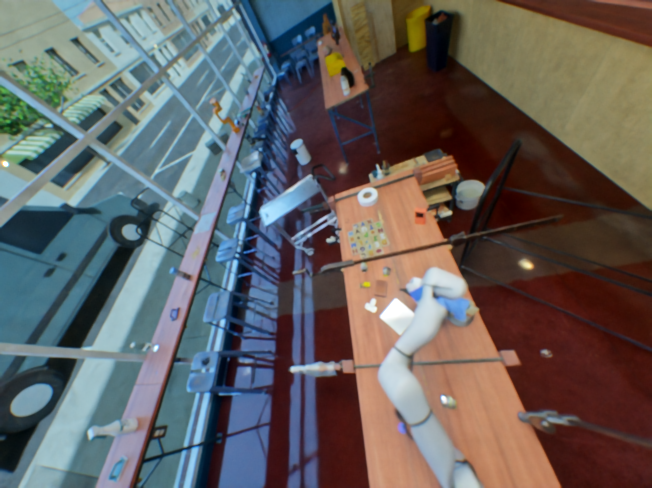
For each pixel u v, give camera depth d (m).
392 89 4.442
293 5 6.723
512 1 2.389
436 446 0.554
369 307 1.268
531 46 2.432
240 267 3.350
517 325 1.745
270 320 2.746
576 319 1.624
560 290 1.747
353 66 3.299
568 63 2.092
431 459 0.568
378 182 1.799
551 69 2.275
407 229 1.457
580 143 2.185
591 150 2.099
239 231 3.825
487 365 0.946
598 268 1.722
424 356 1.055
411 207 1.536
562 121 2.310
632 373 1.393
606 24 1.642
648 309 1.505
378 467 0.921
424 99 3.818
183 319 1.923
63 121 1.775
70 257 4.260
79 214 4.556
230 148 3.647
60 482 2.785
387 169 2.215
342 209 1.809
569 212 2.005
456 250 2.247
